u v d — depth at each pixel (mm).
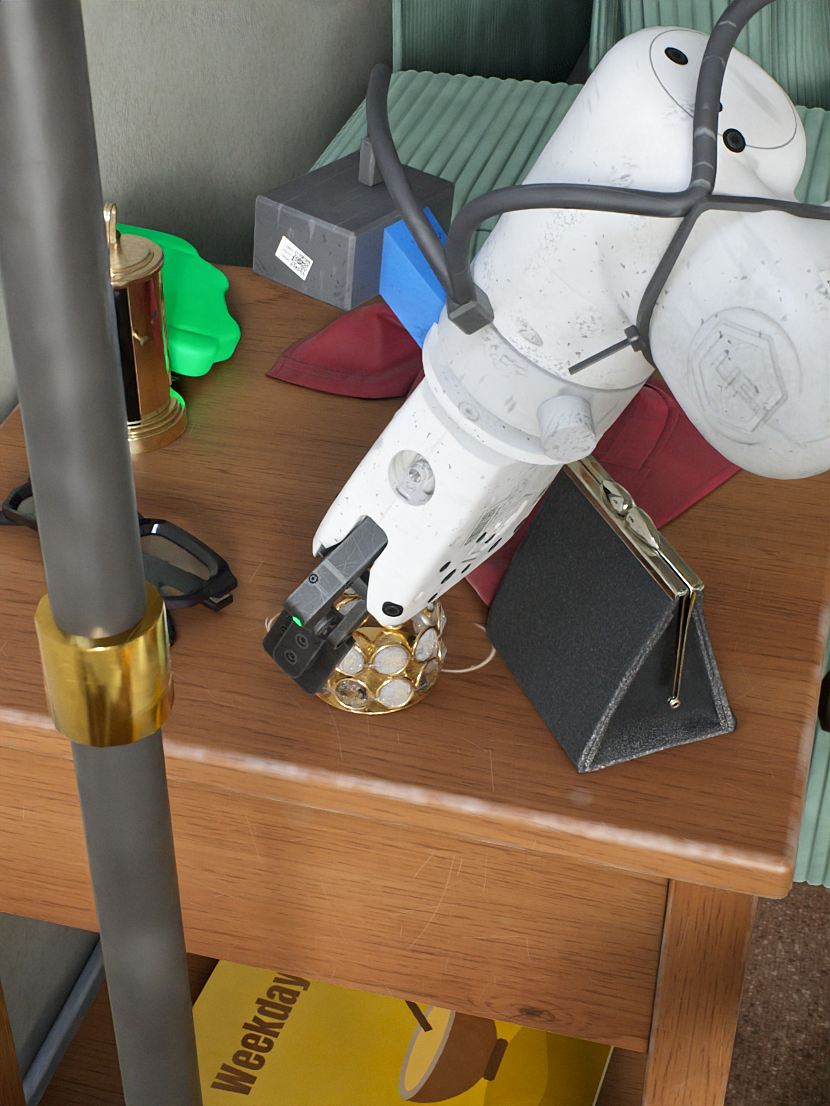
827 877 1343
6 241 347
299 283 659
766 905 1444
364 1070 1122
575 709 729
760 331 521
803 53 1326
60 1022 1244
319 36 1471
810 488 895
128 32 1102
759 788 722
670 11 1270
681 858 699
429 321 659
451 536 653
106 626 401
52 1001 1237
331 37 1503
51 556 393
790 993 1371
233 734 748
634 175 550
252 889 807
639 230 551
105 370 367
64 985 1255
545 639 753
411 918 789
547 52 2012
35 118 330
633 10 1281
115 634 403
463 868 762
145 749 427
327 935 812
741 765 733
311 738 746
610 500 728
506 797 718
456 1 1562
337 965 822
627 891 743
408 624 807
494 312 608
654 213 526
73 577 393
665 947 748
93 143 343
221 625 807
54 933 1221
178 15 1175
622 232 557
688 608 695
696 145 525
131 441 916
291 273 659
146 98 1146
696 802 715
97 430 372
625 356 602
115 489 383
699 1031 772
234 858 798
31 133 331
